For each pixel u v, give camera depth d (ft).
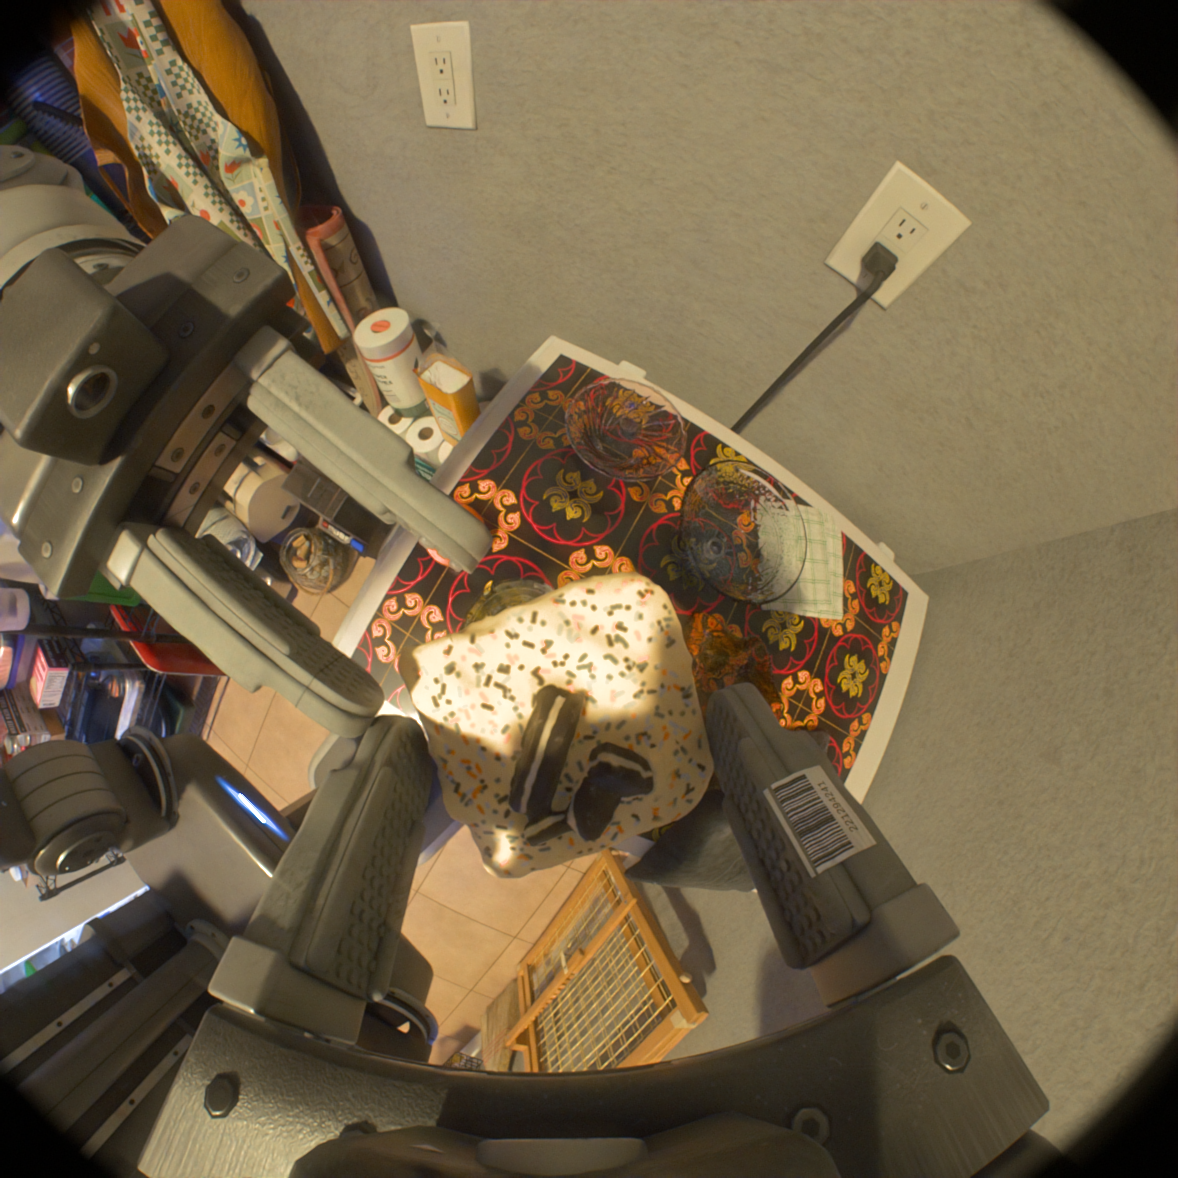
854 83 0.278
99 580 1.372
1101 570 0.625
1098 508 0.621
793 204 0.698
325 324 1.792
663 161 0.758
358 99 0.663
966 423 0.925
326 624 3.403
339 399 0.224
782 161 0.584
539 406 1.534
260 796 0.954
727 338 1.400
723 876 1.181
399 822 0.246
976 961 0.450
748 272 1.038
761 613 1.477
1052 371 0.507
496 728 0.318
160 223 0.667
